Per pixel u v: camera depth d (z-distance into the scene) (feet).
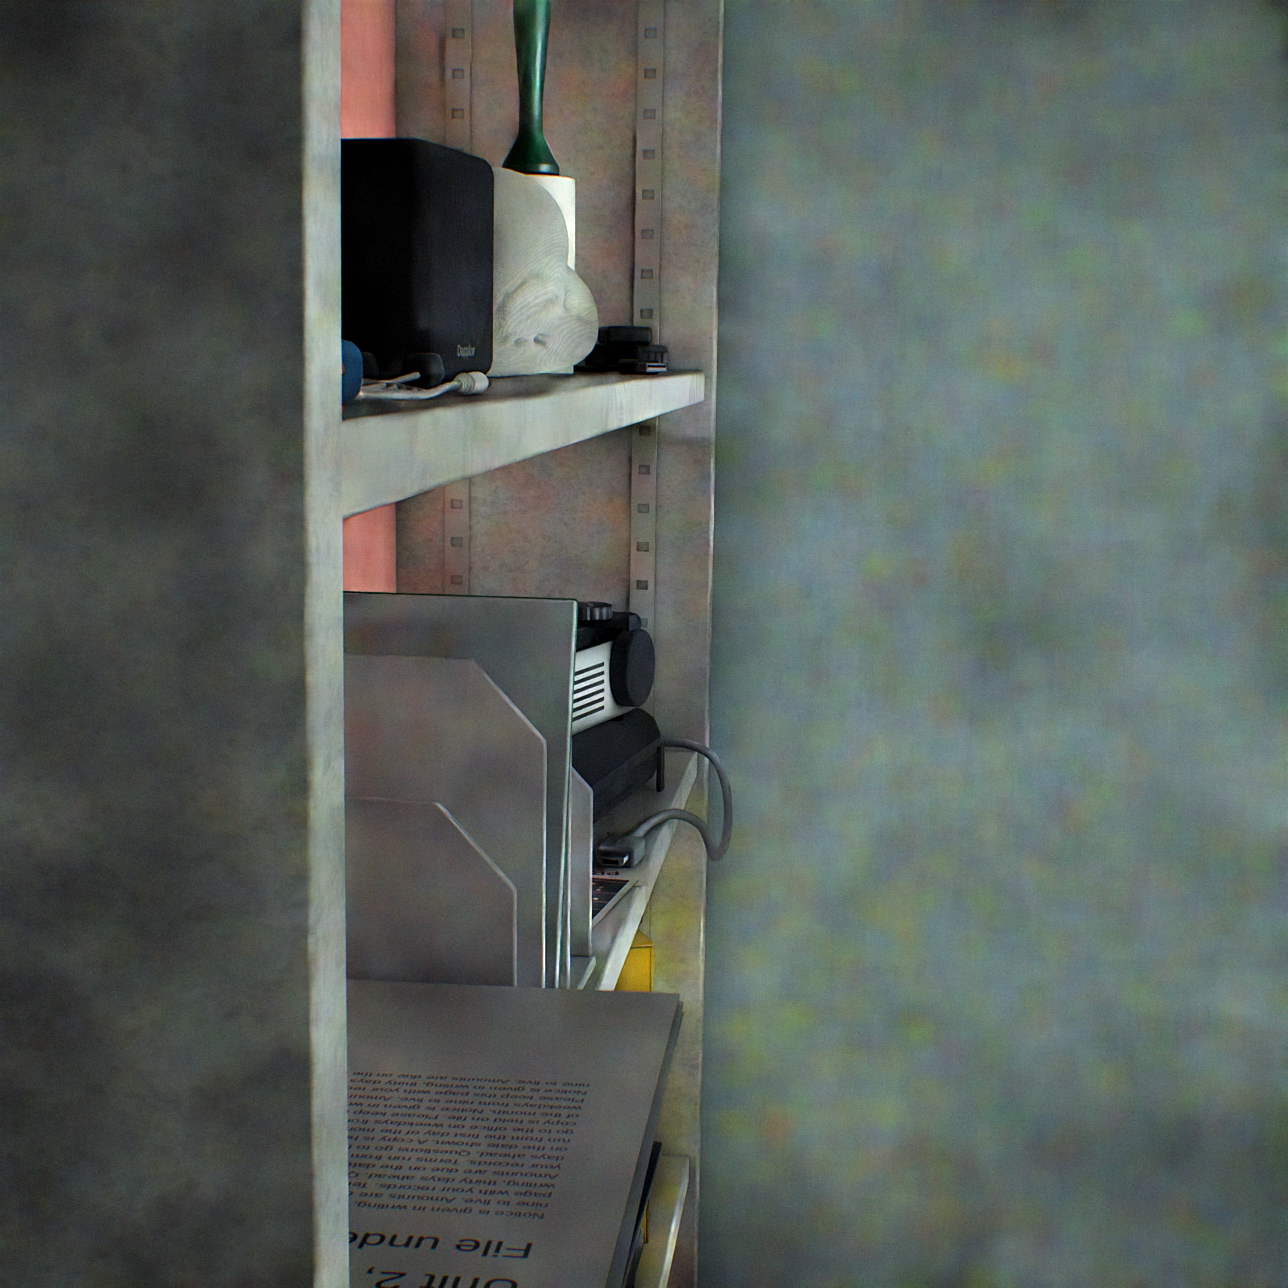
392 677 2.470
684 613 4.419
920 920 4.540
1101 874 4.481
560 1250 1.597
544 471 4.406
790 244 4.352
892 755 4.492
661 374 3.642
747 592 4.473
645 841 3.599
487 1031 2.109
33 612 1.188
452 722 2.467
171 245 1.147
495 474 4.419
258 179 1.136
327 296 1.176
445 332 2.338
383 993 2.228
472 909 2.313
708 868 4.575
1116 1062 4.540
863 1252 4.671
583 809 2.825
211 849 1.198
